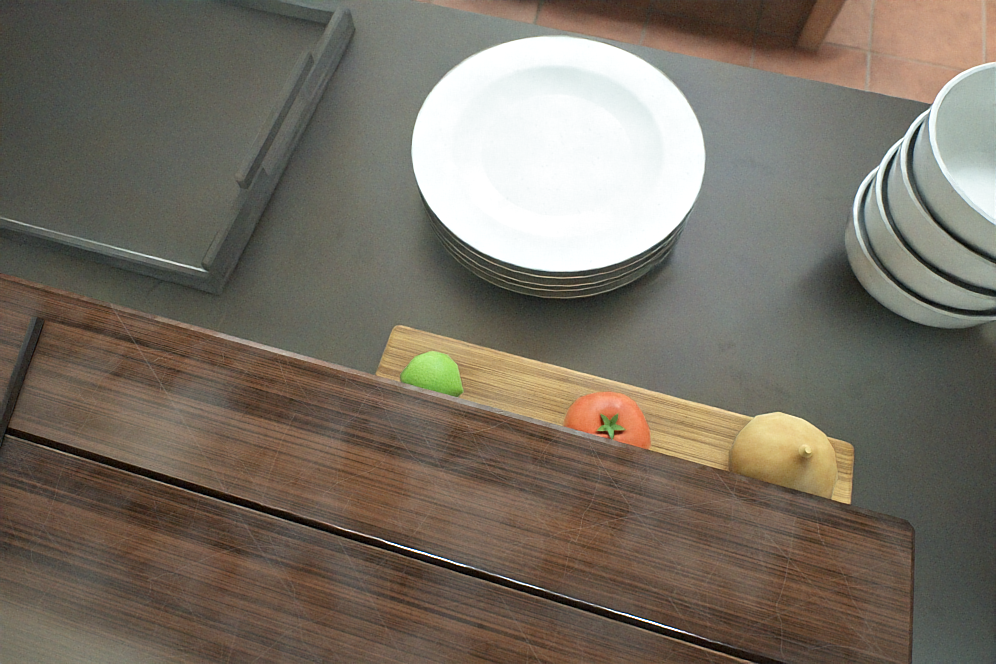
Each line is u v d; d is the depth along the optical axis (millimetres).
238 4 683
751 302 552
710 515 346
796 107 636
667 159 534
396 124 631
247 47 664
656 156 539
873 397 517
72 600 332
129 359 385
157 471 358
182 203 588
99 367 383
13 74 651
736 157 612
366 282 562
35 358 385
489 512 348
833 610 327
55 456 362
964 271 437
